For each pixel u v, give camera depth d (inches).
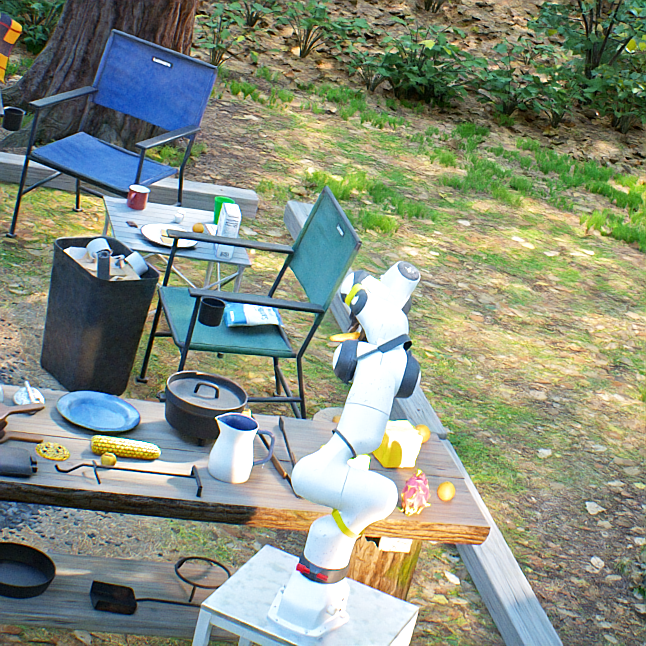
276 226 362.68
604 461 298.68
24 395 196.98
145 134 379.58
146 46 331.14
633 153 477.86
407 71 462.86
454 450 280.52
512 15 581.64
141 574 205.84
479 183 419.66
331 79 471.63
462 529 198.57
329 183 391.80
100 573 203.69
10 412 188.60
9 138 367.08
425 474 207.77
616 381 332.20
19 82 387.86
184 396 199.49
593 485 289.16
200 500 188.65
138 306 270.50
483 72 472.36
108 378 272.74
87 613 195.41
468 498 204.86
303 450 205.52
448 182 415.51
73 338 270.20
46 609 193.95
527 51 535.10
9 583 196.31
